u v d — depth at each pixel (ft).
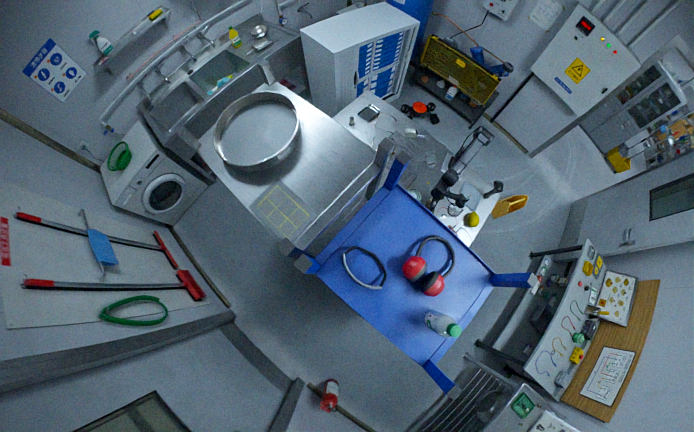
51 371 0.898
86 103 3.161
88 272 2.455
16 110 1.477
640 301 2.508
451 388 1.491
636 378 1.625
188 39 4.321
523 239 6.659
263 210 2.195
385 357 5.938
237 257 6.651
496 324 6.040
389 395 5.641
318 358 5.956
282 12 5.969
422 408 5.486
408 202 2.549
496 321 6.063
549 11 2.992
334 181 2.263
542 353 3.501
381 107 4.778
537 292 5.451
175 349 3.380
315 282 6.476
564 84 3.970
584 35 2.494
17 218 1.322
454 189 4.315
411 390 5.658
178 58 4.664
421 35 6.056
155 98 4.852
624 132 5.611
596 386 2.413
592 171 7.337
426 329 2.224
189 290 5.033
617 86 2.783
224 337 5.120
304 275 6.524
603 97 3.148
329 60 4.698
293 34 5.302
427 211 2.499
